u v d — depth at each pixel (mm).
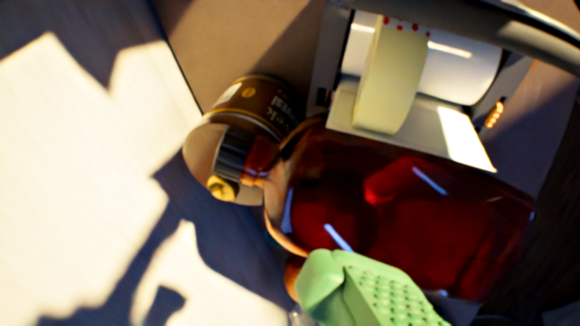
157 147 239
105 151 193
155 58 234
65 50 162
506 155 231
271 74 239
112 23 193
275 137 199
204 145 202
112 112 197
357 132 133
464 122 158
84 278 176
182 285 267
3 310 126
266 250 445
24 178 143
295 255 419
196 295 286
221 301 328
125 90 207
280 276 500
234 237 356
